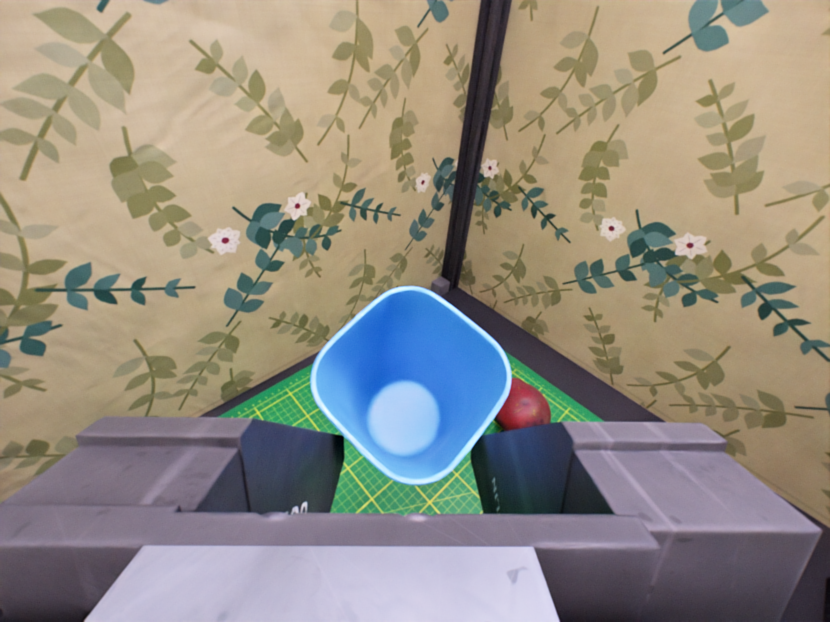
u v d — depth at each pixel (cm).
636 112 40.6
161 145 30.4
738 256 39.3
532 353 62.7
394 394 22.0
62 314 31.8
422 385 22.2
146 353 39.1
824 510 43.5
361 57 38.5
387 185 50.8
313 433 9.6
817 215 33.7
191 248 36.6
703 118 36.7
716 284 41.9
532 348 63.7
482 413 13.5
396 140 47.7
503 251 63.2
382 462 12.1
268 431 6.5
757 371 42.5
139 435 5.4
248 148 35.4
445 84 48.5
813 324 37.1
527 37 45.7
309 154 40.1
